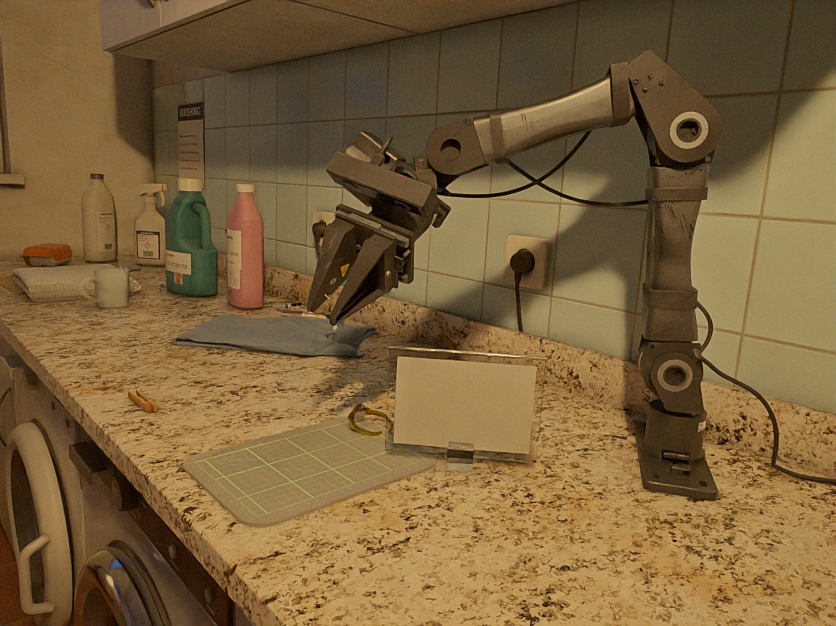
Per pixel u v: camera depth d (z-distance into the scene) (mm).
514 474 697
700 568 539
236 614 660
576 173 971
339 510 602
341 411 858
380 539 557
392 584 496
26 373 1299
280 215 1652
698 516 626
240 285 1447
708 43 808
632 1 878
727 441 817
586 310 981
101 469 965
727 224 811
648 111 656
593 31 927
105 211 2048
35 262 1908
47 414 1289
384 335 1289
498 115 696
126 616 829
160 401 860
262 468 673
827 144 721
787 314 768
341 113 1410
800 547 580
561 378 1004
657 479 678
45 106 2042
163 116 2183
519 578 512
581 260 979
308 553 531
